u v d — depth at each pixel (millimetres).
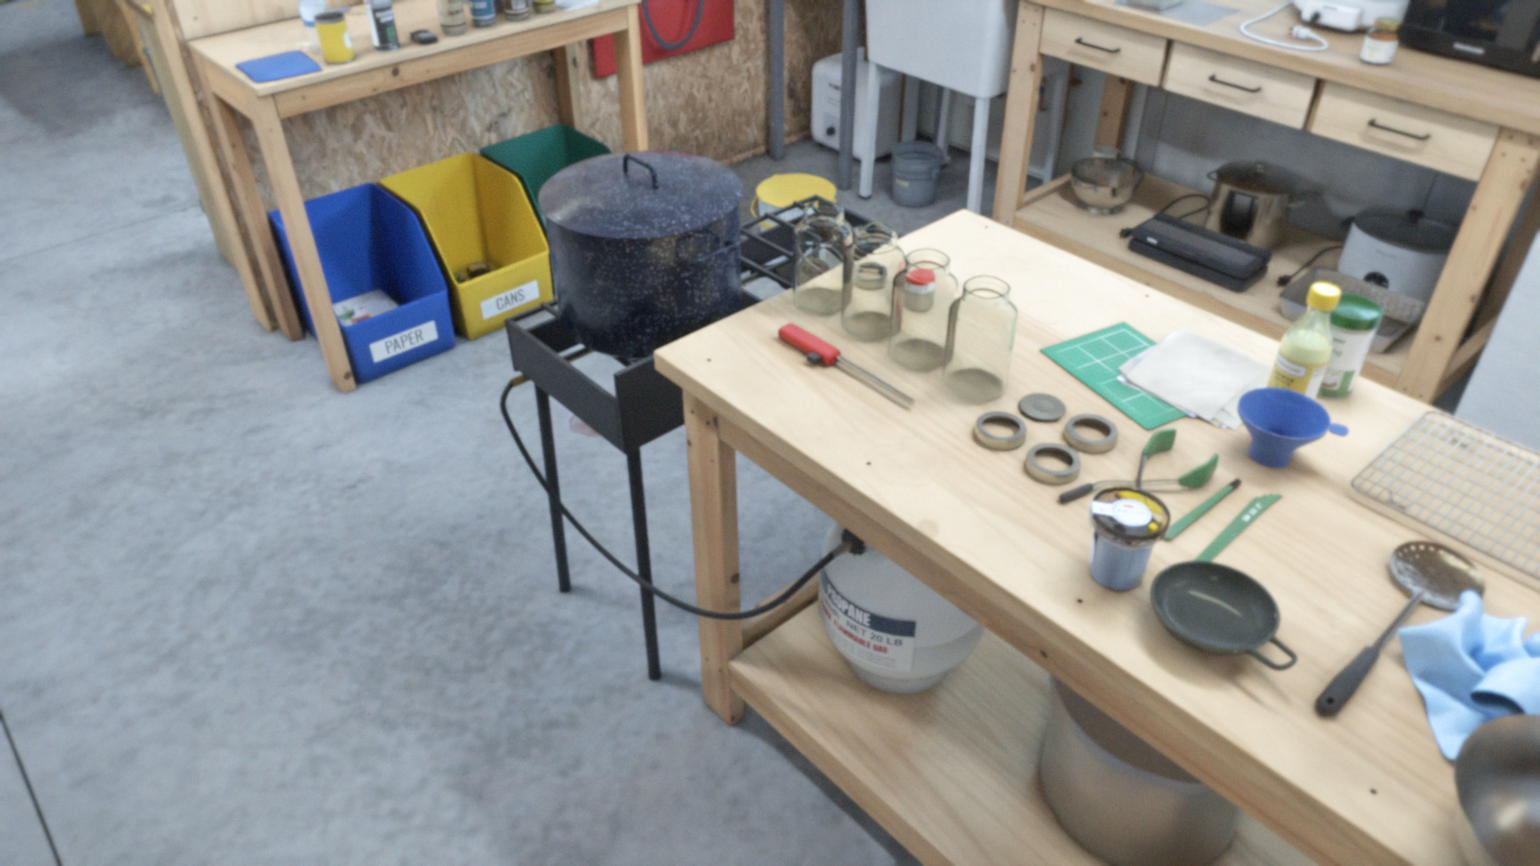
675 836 2011
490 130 3623
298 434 3000
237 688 2296
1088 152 4007
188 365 3278
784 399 1635
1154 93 3726
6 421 3060
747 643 2199
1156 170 3840
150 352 3338
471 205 3635
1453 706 1165
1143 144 3837
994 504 1440
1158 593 1273
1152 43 3005
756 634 2206
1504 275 3077
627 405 1862
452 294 3309
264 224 3151
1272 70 2789
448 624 2435
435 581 2543
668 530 2675
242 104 2736
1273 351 1727
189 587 2534
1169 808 1610
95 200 4201
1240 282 3143
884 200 4138
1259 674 1209
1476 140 2504
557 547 2421
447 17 2863
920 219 4008
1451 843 1043
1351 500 1440
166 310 3537
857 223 2424
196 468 2885
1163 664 1222
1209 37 2845
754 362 1715
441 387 3174
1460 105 2471
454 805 2067
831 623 1943
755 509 2734
